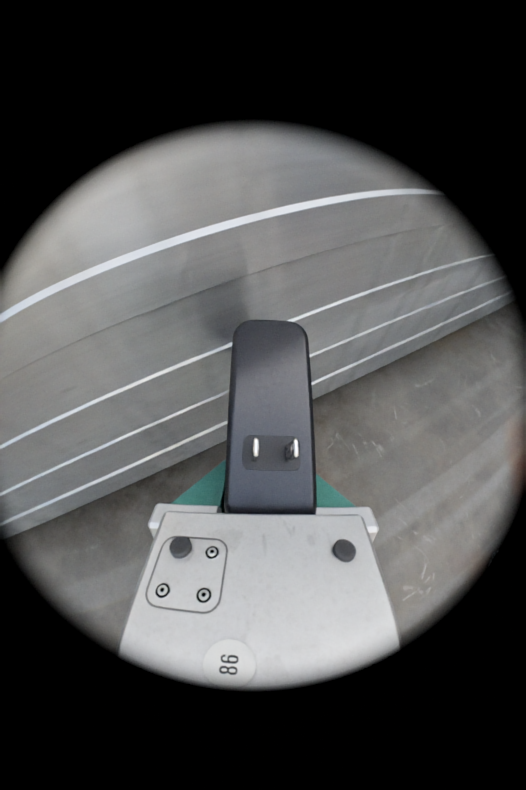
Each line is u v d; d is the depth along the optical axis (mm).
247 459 92
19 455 143
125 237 81
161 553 64
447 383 299
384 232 127
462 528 221
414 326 256
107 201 69
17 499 182
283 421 97
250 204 90
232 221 93
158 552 64
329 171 90
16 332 85
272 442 95
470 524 222
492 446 257
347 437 274
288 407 99
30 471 162
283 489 90
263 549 65
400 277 172
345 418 284
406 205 116
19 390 108
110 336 111
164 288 103
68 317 92
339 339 208
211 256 100
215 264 104
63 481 194
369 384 304
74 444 162
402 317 224
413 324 251
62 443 155
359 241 126
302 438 95
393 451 263
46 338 94
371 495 244
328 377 258
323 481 114
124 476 233
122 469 222
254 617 50
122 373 133
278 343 107
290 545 66
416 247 151
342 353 232
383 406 289
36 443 143
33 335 90
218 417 225
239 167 77
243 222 94
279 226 101
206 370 163
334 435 276
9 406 111
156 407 172
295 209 98
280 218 98
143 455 220
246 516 74
